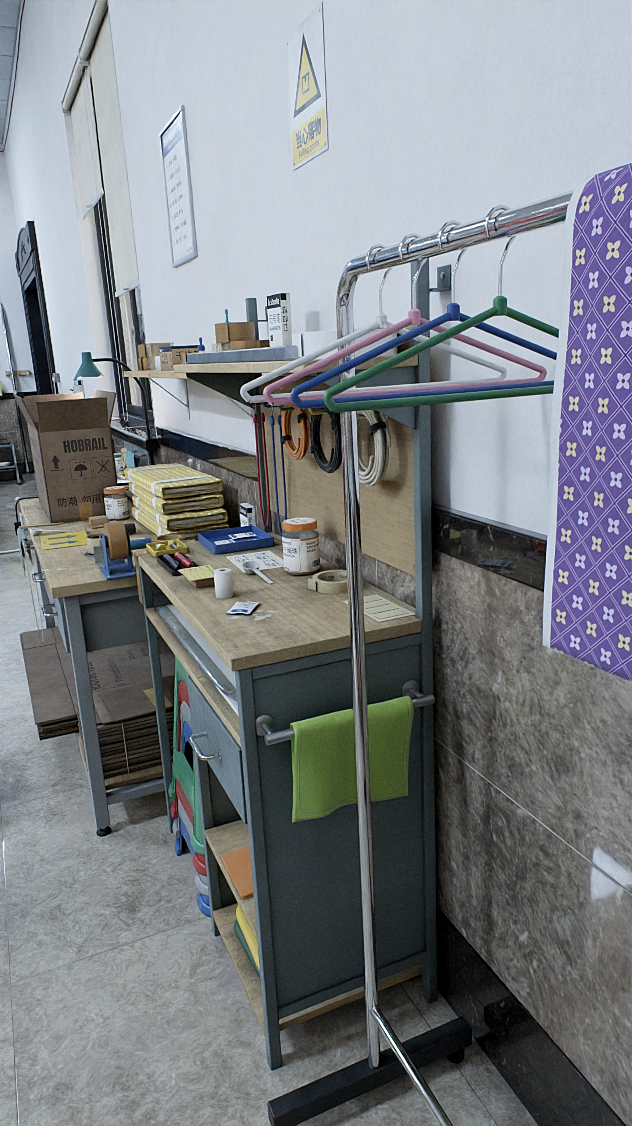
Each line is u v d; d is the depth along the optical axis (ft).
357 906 5.066
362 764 4.212
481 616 4.357
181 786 6.787
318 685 4.560
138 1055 5.219
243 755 4.476
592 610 2.285
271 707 4.466
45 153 18.940
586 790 3.754
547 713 3.940
